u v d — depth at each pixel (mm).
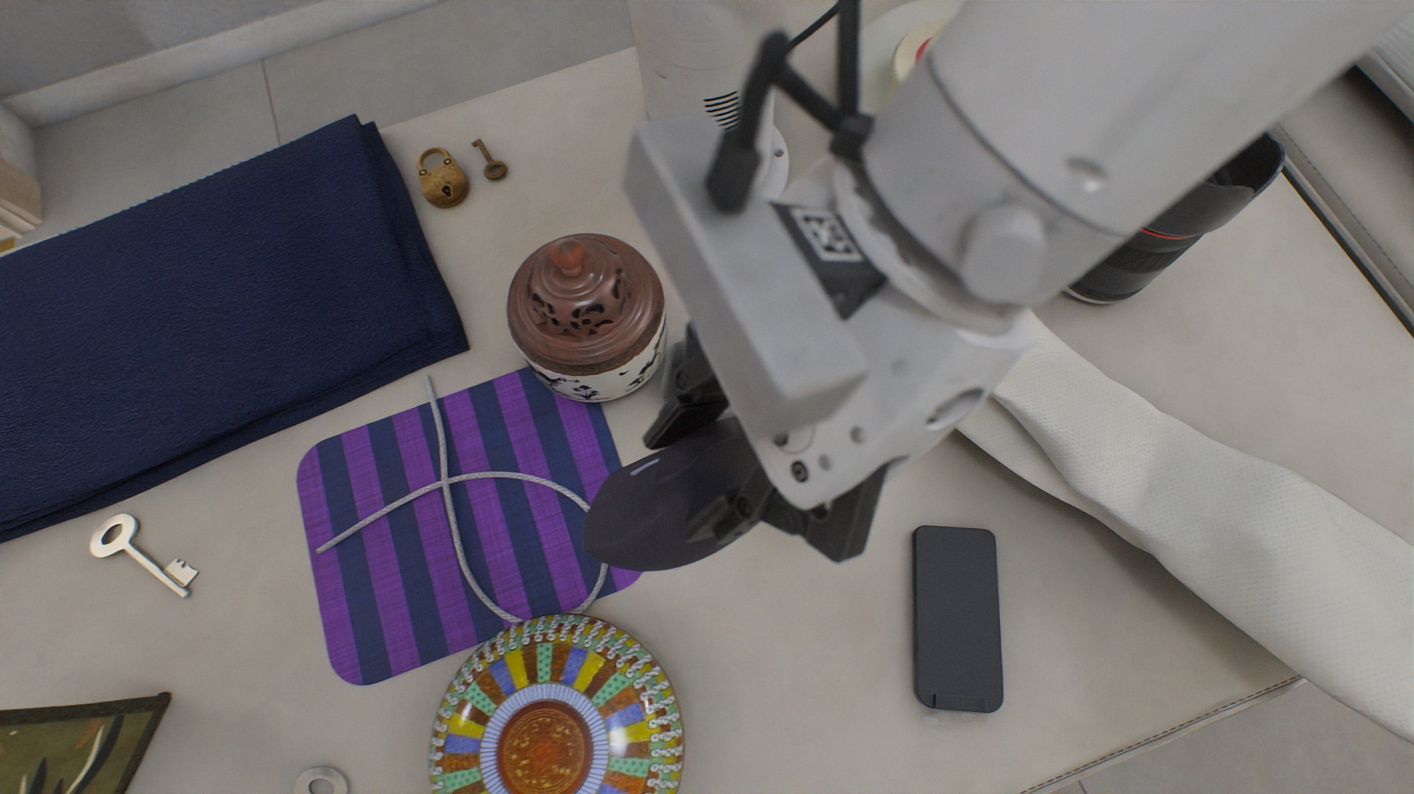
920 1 612
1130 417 425
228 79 1473
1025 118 158
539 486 508
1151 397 509
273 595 492
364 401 537
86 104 1440
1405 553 422
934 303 193
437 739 390
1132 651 459
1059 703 452
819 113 192
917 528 478
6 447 517
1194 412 504
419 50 1475
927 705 442
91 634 489
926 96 177
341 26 1481
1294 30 133
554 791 372
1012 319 207
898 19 612
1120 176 159
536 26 1481
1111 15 142
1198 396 508
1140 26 140
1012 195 168
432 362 542
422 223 586
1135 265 470
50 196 1396
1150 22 139
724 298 167
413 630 479
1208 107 146
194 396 522
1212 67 140
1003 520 486
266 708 468
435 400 530
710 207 177
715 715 455
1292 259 544
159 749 463
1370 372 511
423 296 546
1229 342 520
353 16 1471
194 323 545
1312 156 588
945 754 446
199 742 463
